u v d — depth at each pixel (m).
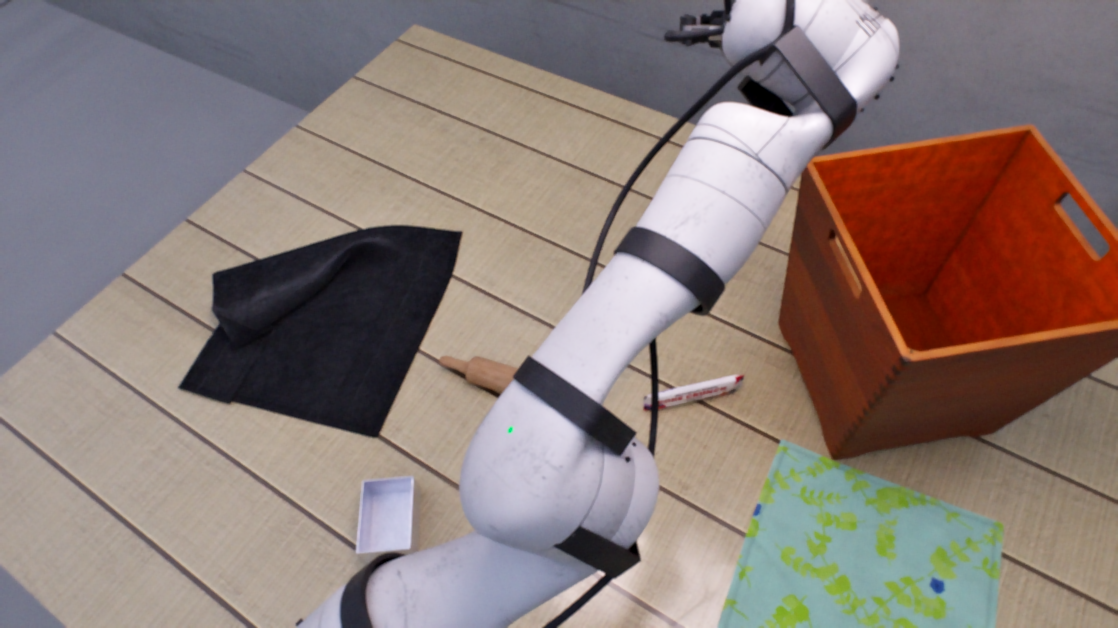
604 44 1.669
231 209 1.327
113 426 1.082
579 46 1.715
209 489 1.016
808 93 0.432
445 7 1.861
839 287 0.826
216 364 1.126
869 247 0.993
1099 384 1.025
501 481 0.392
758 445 1.004
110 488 1.025
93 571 0.959
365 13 2.056
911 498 0.948
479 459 0.412
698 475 0.984
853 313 0.800
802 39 0.404
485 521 0.394
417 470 1.013
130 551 0.971
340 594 0.486
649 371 1.081
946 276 1.045
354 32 2.151
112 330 1.185
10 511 1.015
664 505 0.963
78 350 1.166
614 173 1.320
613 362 0.391
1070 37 1.146
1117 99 1.177
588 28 1.659
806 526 0.935
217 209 1.329
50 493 1.027
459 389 1.083
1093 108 1.207
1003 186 0.915
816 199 0.841
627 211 1.266
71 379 1.135
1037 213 0.865
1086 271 0.805
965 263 1.001
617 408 1.049
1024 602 0.869
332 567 0.943
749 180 0.406
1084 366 0.792
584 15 1.637
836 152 1.548
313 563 0.947
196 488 1.018
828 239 0.830
